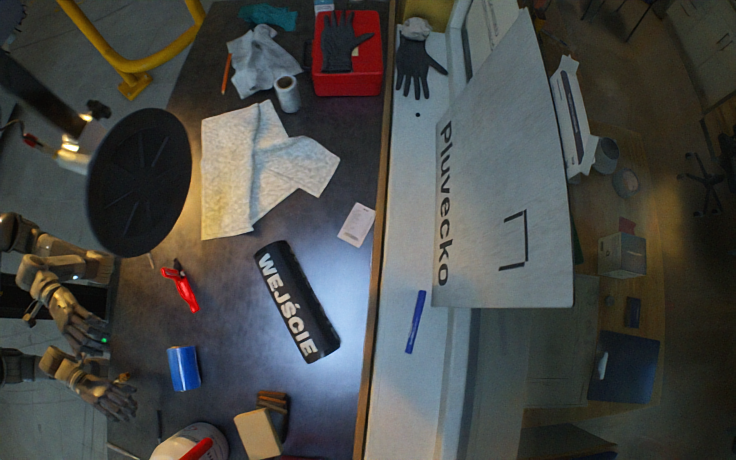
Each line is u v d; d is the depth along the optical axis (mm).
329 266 757
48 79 1989
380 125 853
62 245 743
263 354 702
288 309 648
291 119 858
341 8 979
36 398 1345
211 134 841
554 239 331
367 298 738
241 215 768
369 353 673
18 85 278
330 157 813
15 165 1772
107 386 563
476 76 570
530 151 393
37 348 1434
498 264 442
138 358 690
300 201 797
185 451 498
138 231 433
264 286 743
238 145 802
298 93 813
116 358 686
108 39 2067
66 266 618
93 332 484
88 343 473
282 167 812
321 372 693
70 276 649
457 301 552
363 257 762
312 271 753
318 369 695
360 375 692
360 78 798
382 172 780
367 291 742
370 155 830
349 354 705
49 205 1682
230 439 646
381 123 855
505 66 464
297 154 820
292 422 662
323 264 758
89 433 1320
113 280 1320
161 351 697
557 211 331
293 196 800
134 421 645
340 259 761
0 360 552
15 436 1247
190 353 657
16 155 1795
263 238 773
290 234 776
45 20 2250
